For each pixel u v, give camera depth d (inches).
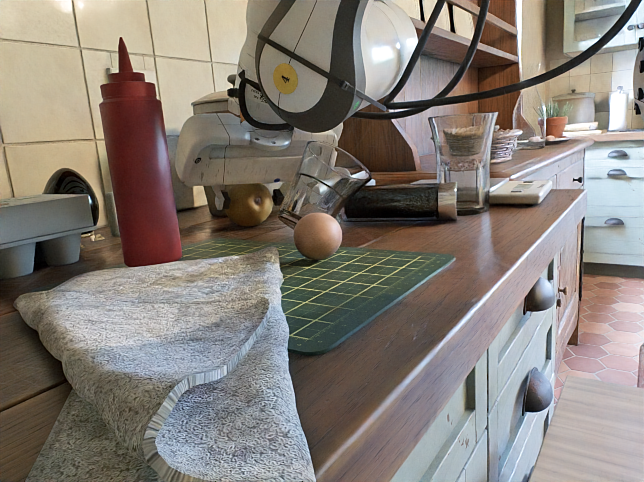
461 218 24.20
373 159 45.89
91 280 16.70
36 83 26.34
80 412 8.38
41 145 26.72
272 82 15.76
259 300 11.73
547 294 25.02
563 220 23.38
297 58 14.91
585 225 123.86
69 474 6.77
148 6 31.77
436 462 15.71
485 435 19.85
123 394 7.30
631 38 118.61
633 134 112.98
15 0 25.26
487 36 85.85
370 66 16.03
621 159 116.91
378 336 10.98
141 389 7.17
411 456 14.31
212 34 36.36
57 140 27.44
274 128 21.09
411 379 9.13
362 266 16.51
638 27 117.42
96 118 29.26
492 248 17.94
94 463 6.97
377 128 45.00
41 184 26.84
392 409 8.48
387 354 10.06
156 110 17.88
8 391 9.70
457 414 17.69
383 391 8.64
